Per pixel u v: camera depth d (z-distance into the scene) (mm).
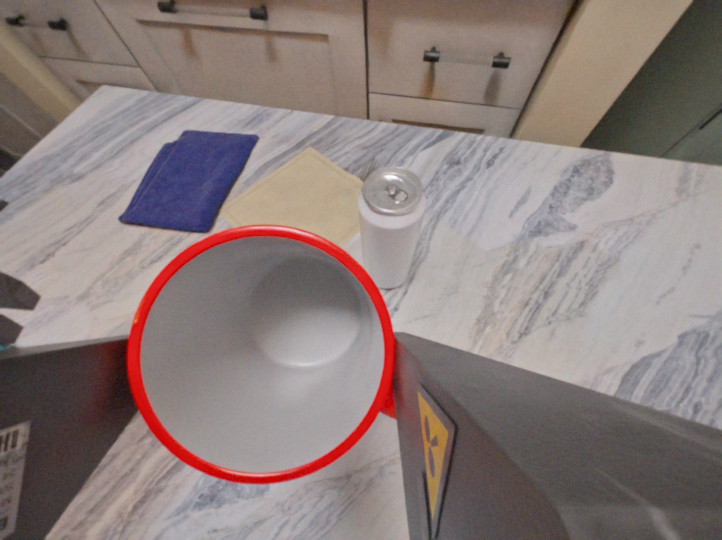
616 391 318
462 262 399
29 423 59
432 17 544
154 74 812
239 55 709
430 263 401
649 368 327
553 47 556
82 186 498
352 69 666
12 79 902
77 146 548
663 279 375
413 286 386
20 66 845
